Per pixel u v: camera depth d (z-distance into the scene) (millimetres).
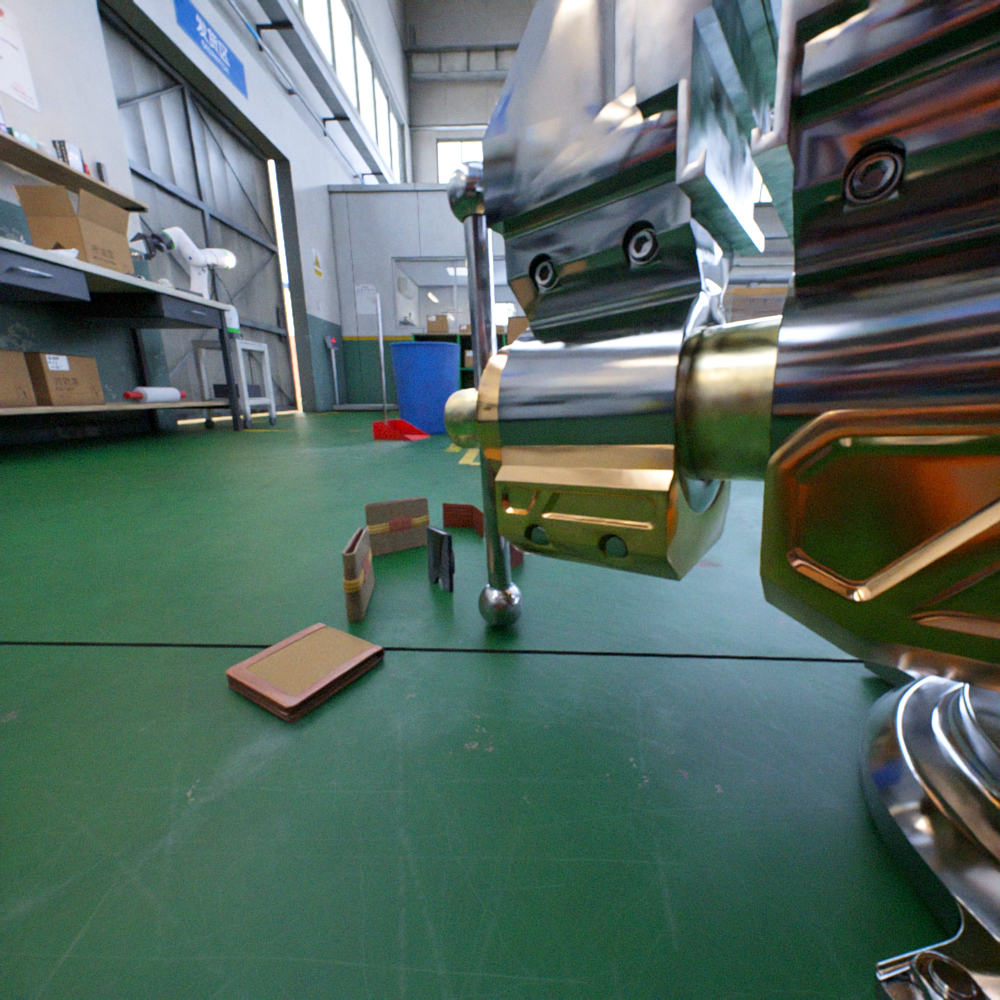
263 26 4411
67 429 2578
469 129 10425
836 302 236
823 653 475
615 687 420
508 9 9956
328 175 6048
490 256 447
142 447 2196
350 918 239
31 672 449
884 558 227
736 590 622
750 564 715
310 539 839
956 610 215
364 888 253
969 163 210
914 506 217
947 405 202
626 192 295
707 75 258
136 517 989
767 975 217
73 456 1897
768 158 231
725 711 389
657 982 214
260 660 440
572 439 332
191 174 3960
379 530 747
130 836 284
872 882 257
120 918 241
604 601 590
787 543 248
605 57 268
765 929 235
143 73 3492
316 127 5696
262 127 4508
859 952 226
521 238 350
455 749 348
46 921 241
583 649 481
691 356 299
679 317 291
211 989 213
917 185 223
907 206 231
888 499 222
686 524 322
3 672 450
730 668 449
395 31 9297
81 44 2682
